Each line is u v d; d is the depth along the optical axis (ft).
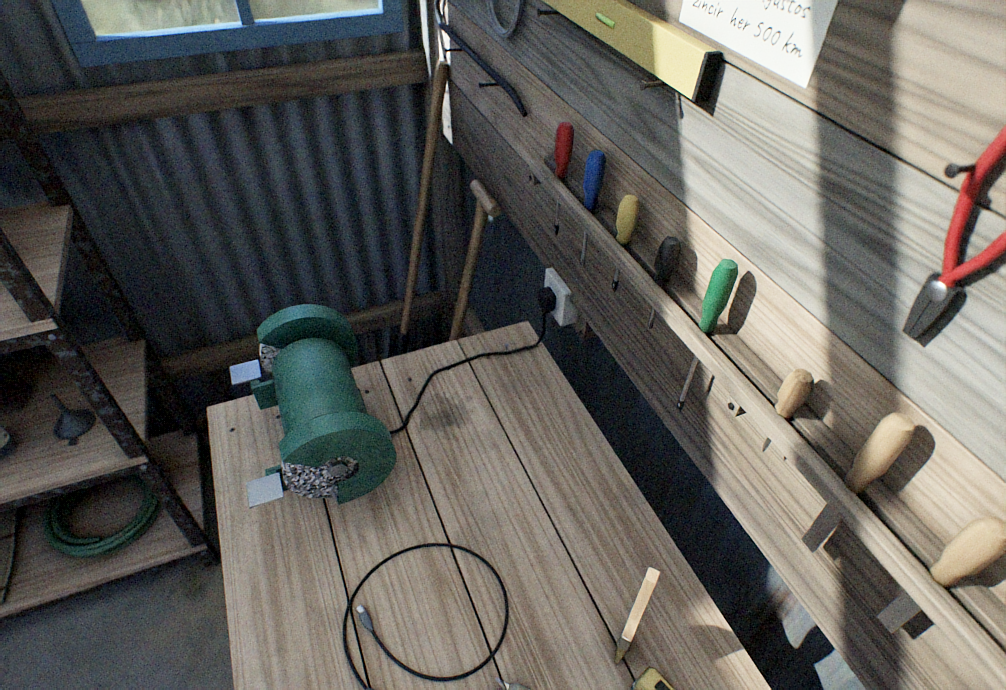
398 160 5.953
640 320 3.056
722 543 3.474
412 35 5.234
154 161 5.062
